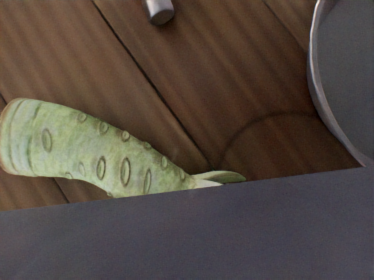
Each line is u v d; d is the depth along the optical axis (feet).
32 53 0.401
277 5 0.368
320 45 0.330
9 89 0.401
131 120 0.379
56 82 0.394
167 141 0.372
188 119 0.371
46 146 0.284
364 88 0.322
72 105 0.389
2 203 0.391
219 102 0.368
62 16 0.399
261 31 0.368
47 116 0.297
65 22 0.398
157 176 0.289
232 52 0.370
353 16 0.328
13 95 0.400
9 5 0.409
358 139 0.319
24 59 0.401
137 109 0.379
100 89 0.386
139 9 0.388
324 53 0.329
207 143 0.366
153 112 0.376
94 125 0.310
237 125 0.364
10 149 0.282
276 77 0.362
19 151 0.282
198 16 0.378
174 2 0.383
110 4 0.393
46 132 0.286
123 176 0.285
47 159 0.288
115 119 0.381
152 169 0.292
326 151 0.350
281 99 0.360
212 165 0.364
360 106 0.321
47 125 0.290
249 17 0.370
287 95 0.359
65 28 0.398
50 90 0.394
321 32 0.331
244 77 0.366
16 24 0.406
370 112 0.319
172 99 0.375
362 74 0.323
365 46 0.325
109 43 0.389
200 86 0.372
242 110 0.364
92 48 0.391
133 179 0.285
